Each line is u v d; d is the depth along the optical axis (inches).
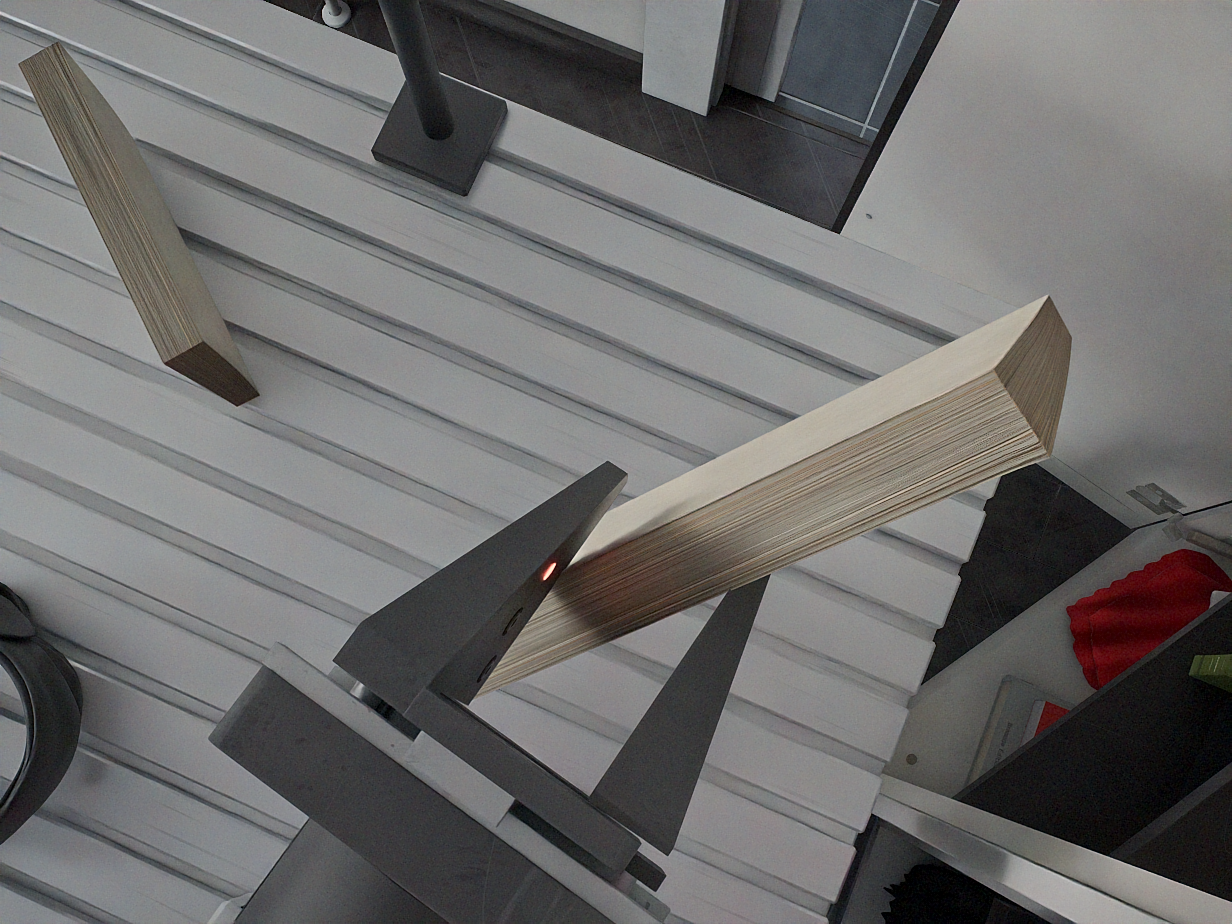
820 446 11.31
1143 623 55.00
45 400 27.56
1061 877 23.85
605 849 9.13
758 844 25.42
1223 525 52.37
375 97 28.26
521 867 9.26
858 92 64.63
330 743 9.48
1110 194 37.36
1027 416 10.32
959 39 35.59
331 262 27.58
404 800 9.38
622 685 25.98
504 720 25.87
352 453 27.10
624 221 27.72
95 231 27.73
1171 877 26.69
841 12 65.40
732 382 27.08
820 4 65.48
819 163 63.97
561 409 26.99
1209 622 40.49
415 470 26.78
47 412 27.08
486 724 11.31
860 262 27.53
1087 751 39.81
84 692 26.00
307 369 27.66
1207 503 51.75
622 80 64.80
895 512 10.96
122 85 28.33
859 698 25.91
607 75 64.85
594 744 25.77
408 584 26.36
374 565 26.43
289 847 10.22
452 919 9.17
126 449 26.88
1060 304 45.18
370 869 9.45
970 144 39.92
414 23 22.80
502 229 28.19
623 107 64.54
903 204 46.32
